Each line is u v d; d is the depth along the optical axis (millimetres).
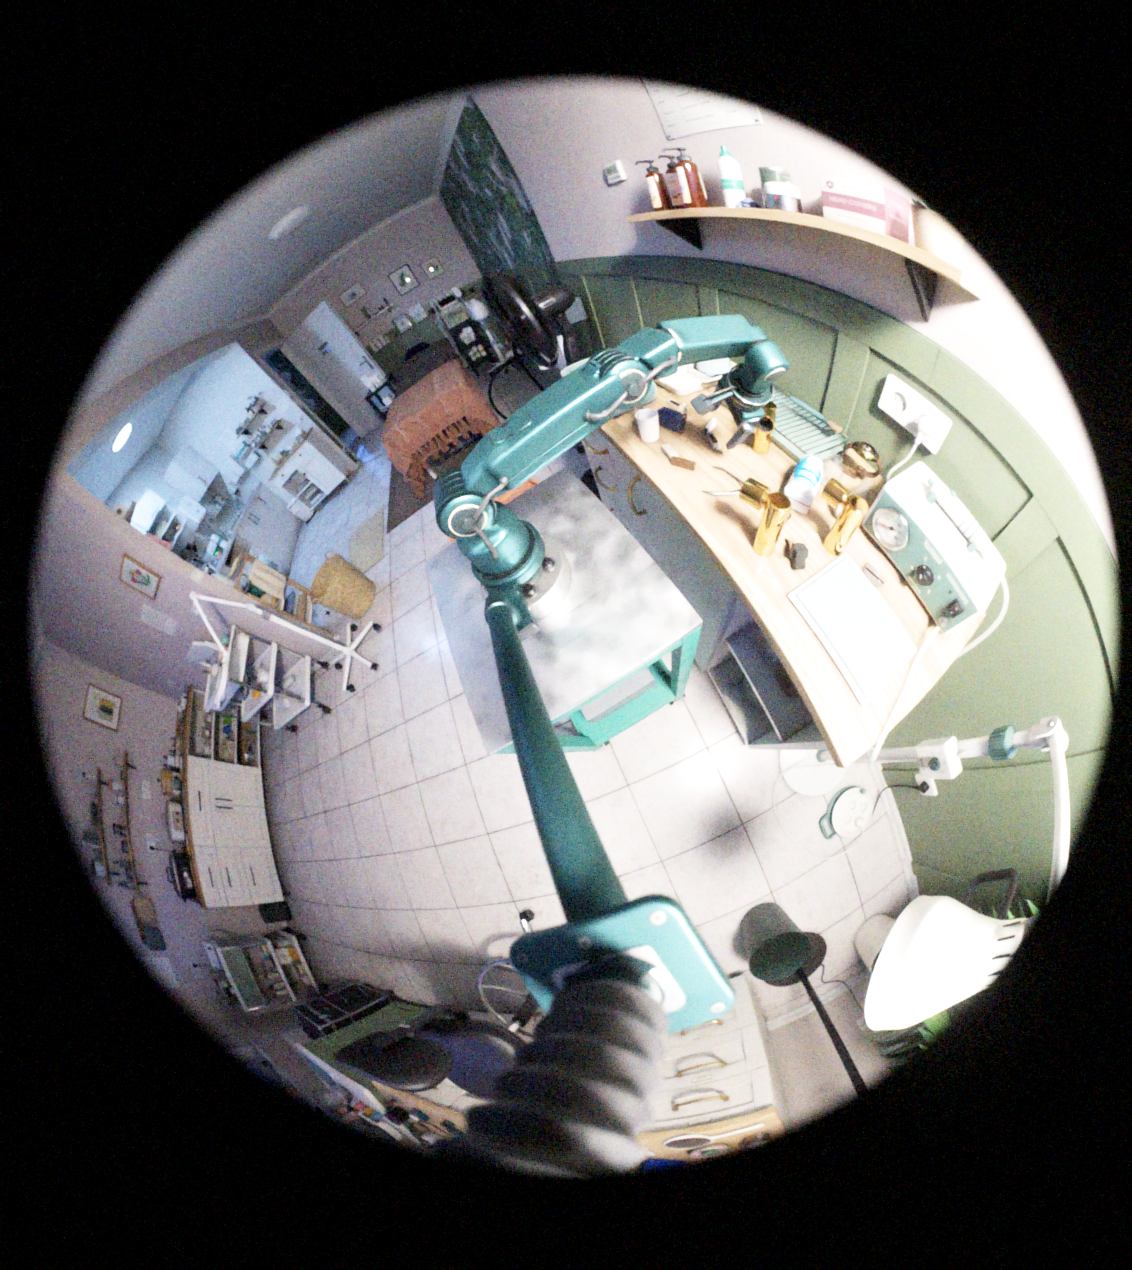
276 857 1434
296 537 3084
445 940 974
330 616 2080
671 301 659
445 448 1836
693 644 493
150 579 631
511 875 1054
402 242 1575
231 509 2383
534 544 422
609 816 1056
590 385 251
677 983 52
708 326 227
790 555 405
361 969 938
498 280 562
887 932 372
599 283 876
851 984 362
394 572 1961
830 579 374
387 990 855
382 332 2589
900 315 151
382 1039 189
